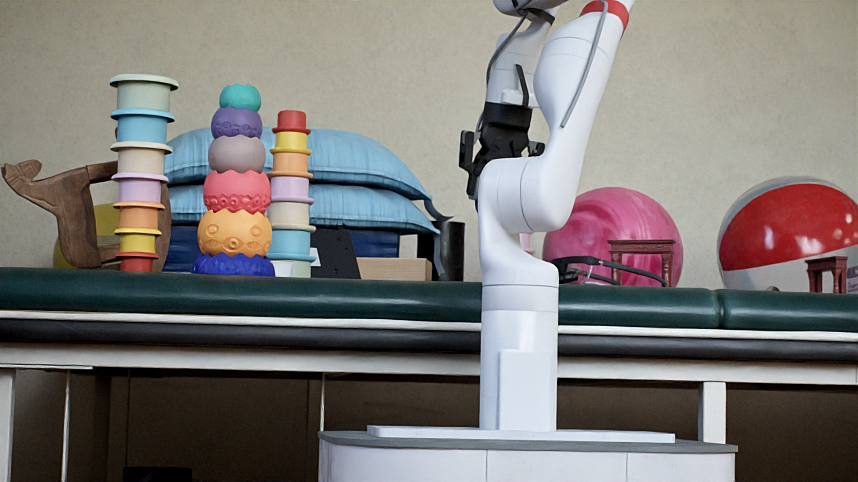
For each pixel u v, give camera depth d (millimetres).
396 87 4008
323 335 2212
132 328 2187
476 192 2528
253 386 3904
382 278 3000
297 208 2609
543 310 1951
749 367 2303
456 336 2230
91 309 2190
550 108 2037
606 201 3414
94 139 3922
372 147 3192
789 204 3219
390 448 1745
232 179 2349
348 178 3160
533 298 1946
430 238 3383
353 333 2216
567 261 2413
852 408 4046
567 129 2003
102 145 3923
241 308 2205
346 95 3994
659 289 2292
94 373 3527
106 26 3951
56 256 3531
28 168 2484
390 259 3003
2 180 3891
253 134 2383
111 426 3861
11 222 3884
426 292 2236
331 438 1824
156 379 3882
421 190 3177
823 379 2313
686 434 3998
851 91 4124
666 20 4093
